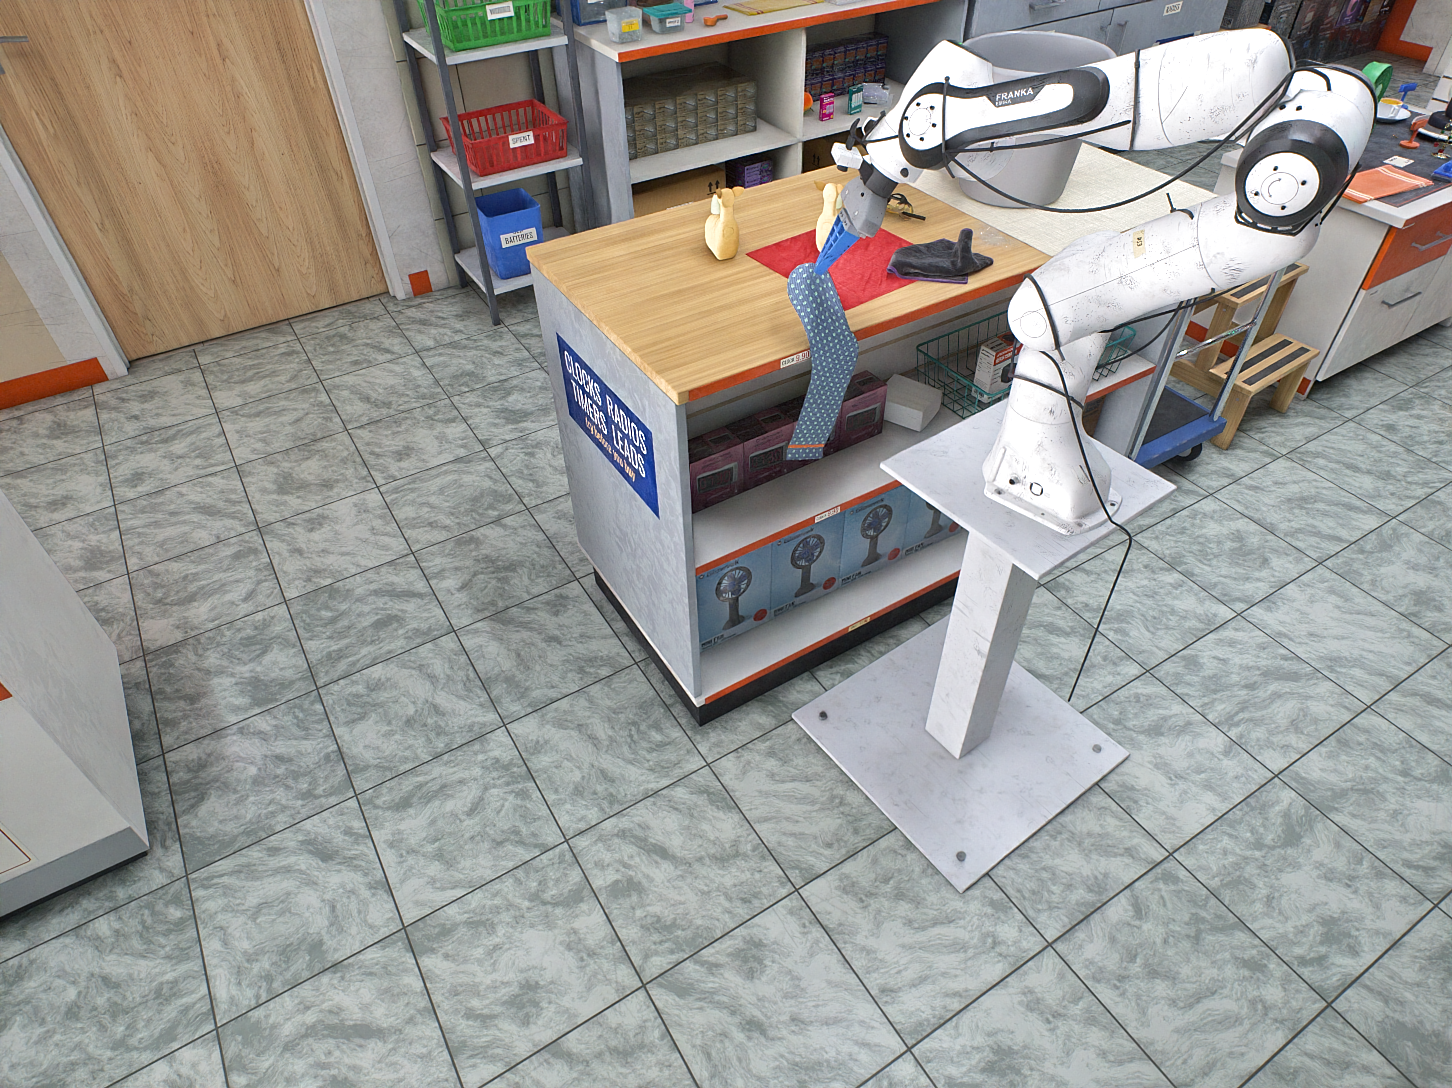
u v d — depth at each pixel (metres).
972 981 1.637
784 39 3.280
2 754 1.487
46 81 2.654
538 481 2.693
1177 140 1.038
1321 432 2.808
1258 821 1.857
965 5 3.454
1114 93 1.027
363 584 2.392
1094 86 1.025
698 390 1.411
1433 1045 1.549
